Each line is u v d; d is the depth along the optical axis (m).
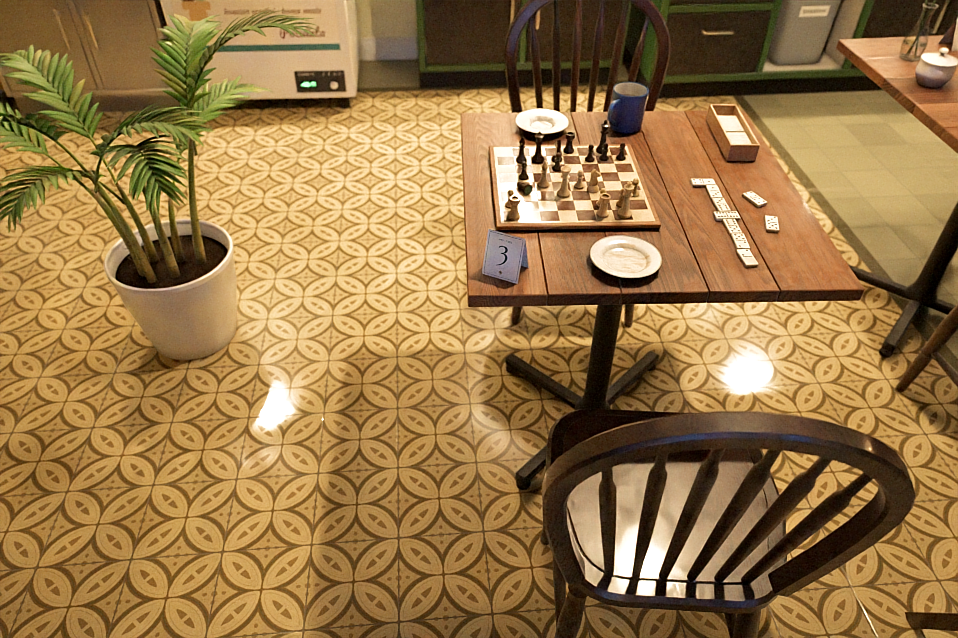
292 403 2.095
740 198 1.536
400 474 1.916
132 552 1.744
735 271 1.350
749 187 1.568
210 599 1.659
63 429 2.018
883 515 0.985
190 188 1.991
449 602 1.658
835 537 1.088
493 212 1.487
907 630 1.629
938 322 2.390
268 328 2.330
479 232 1.434
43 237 2.677
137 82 3.289
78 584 1.684
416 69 3.826
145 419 2.046
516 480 1.870
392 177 3.023
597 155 1.636
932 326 2.375
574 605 1.307
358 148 3.199
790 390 2.157
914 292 2.390
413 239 2.700
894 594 1.691
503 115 1.807
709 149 1.690
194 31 1.937
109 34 3.148
